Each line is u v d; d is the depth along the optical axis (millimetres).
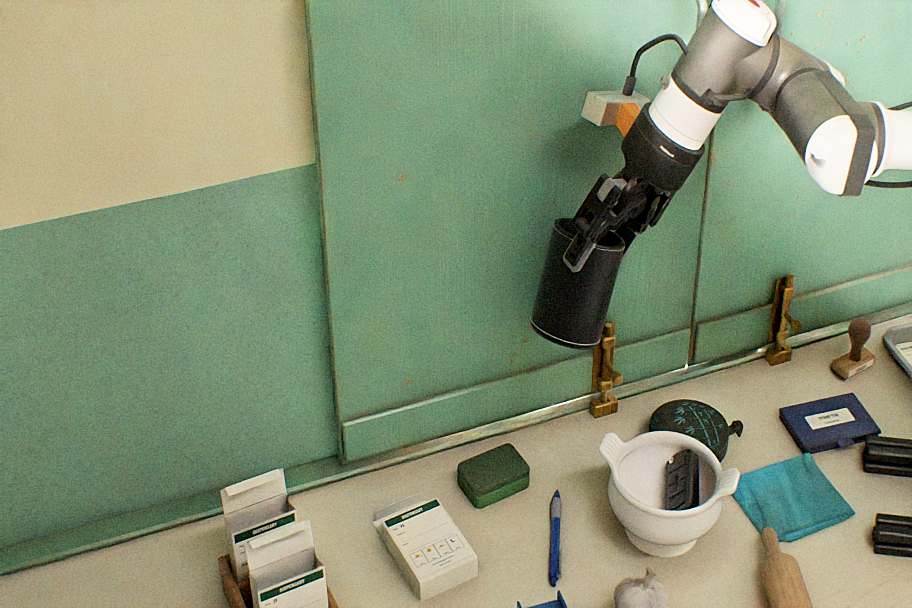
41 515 1363
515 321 1429
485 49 1240
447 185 1304
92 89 1149
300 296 1348
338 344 1353
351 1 1162
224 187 1249
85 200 1201
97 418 1328
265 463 1443
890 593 1293
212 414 1382
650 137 1204
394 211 1295
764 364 1595
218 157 1231
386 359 1387
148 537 1373
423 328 1385
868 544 1348
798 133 1119
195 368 1343
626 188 1224
